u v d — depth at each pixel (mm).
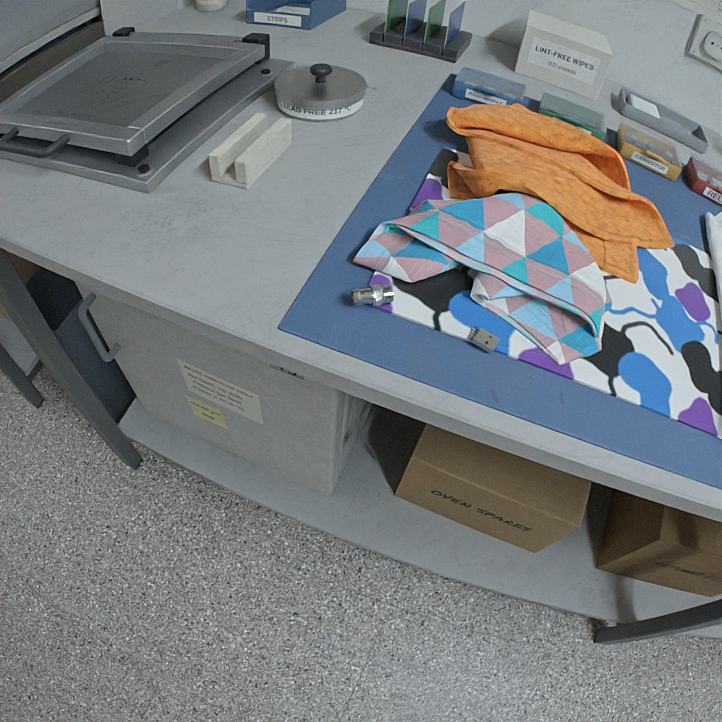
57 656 834
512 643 984
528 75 630
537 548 957
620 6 576
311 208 409
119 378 1166
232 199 409
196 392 838
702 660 922
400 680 925
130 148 387
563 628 1005
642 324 363
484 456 876
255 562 1060
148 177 402
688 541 749
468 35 658
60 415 1206
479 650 973
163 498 1120
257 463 1019
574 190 419
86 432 1189
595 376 330
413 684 920
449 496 926
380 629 994
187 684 865
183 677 873
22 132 413
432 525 1013
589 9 605
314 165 445
